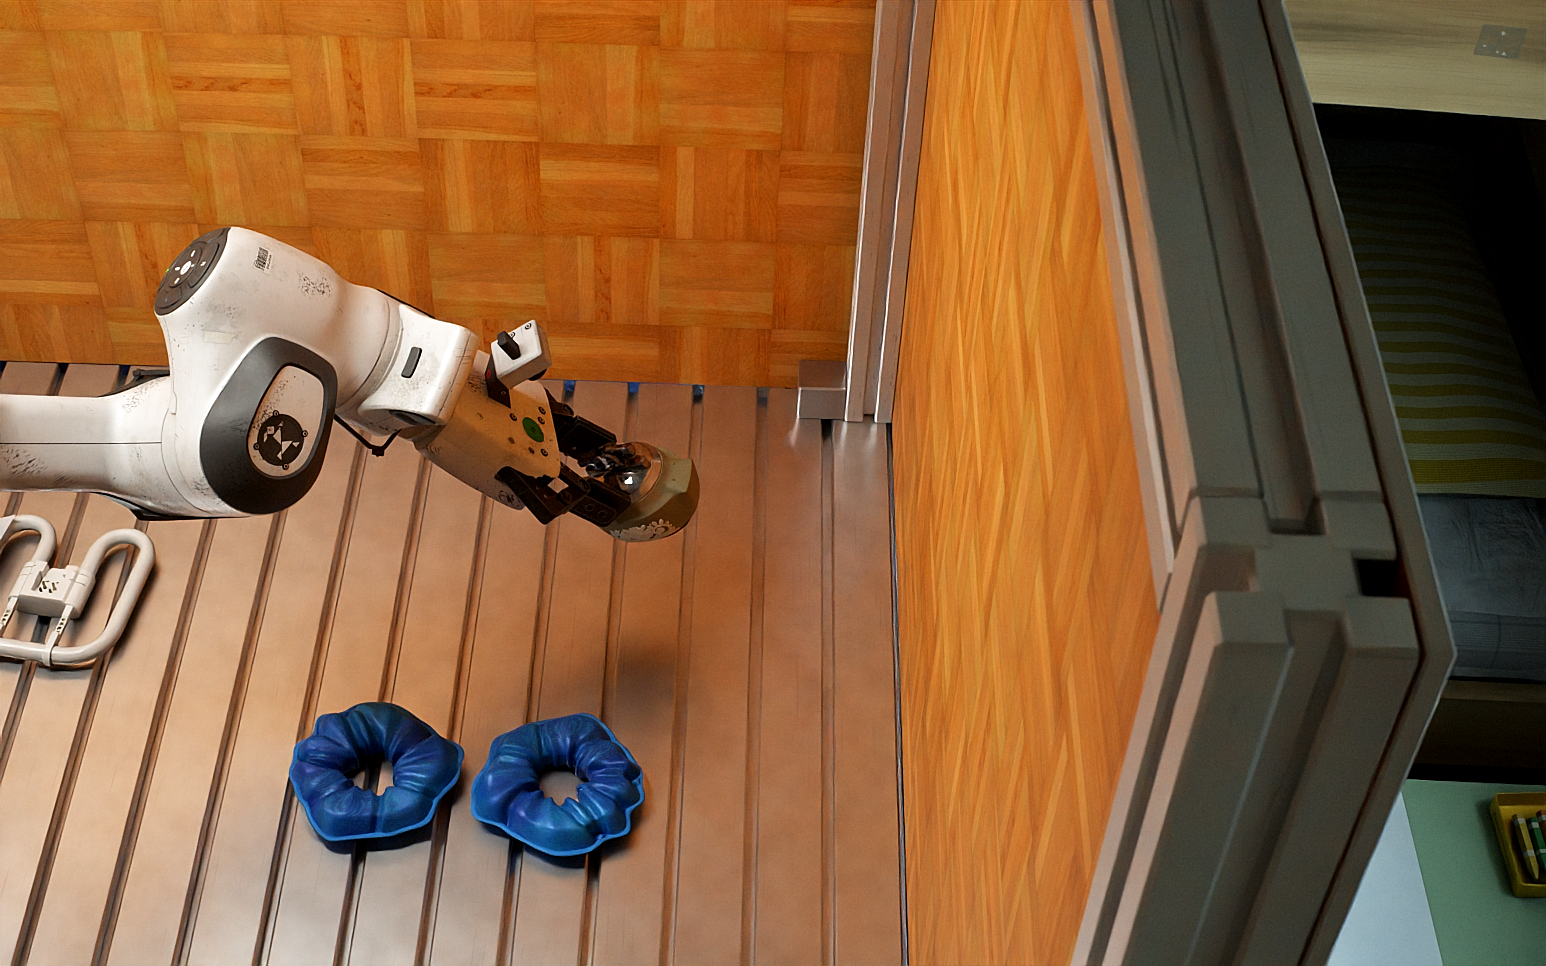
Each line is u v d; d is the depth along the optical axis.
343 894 1.497
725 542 1.739
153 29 1.610
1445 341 2.412
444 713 1.610
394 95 1.652
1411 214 2.582
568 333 1.825
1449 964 1.914
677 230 1.743
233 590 1.686
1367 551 0.419
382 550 1.720
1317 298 0.470
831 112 1.657
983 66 1.212
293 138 1.683
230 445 1.343
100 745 1.577
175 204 1.731
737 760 1.590
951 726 1.258
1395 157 2.796
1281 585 0.412
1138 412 0.488
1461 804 2.038
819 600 1.700
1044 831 0.876
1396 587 0.421
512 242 1.755
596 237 1.750
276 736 1.590
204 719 1.598
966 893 1.146
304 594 1.686
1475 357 2.409
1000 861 1.011
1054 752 0.858
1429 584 0.413
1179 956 0.476
